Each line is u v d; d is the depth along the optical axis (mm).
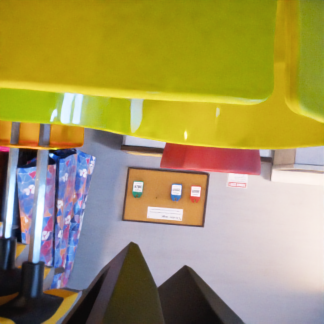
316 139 209
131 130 268
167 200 2784
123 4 116
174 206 2783
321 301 2791
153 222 2776
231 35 119
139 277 72
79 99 255
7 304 400
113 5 116
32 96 238
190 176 2789
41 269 409
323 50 136
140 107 265
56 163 2242
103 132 2811
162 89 113
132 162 2807
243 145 250
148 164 2807
